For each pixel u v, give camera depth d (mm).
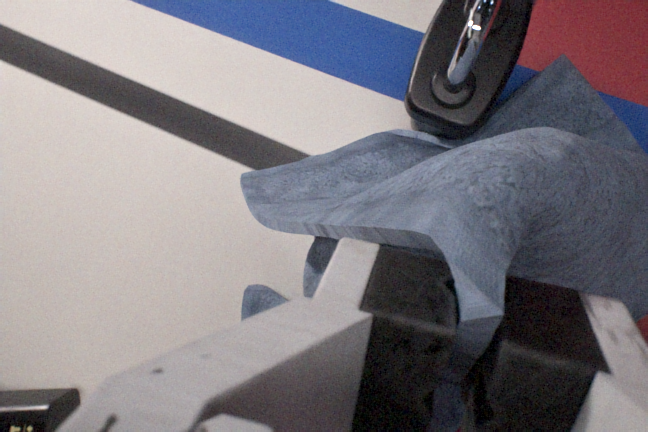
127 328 299
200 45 294
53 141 308
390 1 277
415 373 51
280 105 287
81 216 305
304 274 226
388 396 53
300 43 285
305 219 138
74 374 304
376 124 278
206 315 292
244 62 290
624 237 157
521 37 199
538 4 266
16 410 274
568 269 138
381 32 278
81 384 303
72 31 307
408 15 276
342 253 59
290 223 152
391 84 277
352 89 280
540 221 80
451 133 213
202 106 294
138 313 298
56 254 307
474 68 201
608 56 260
